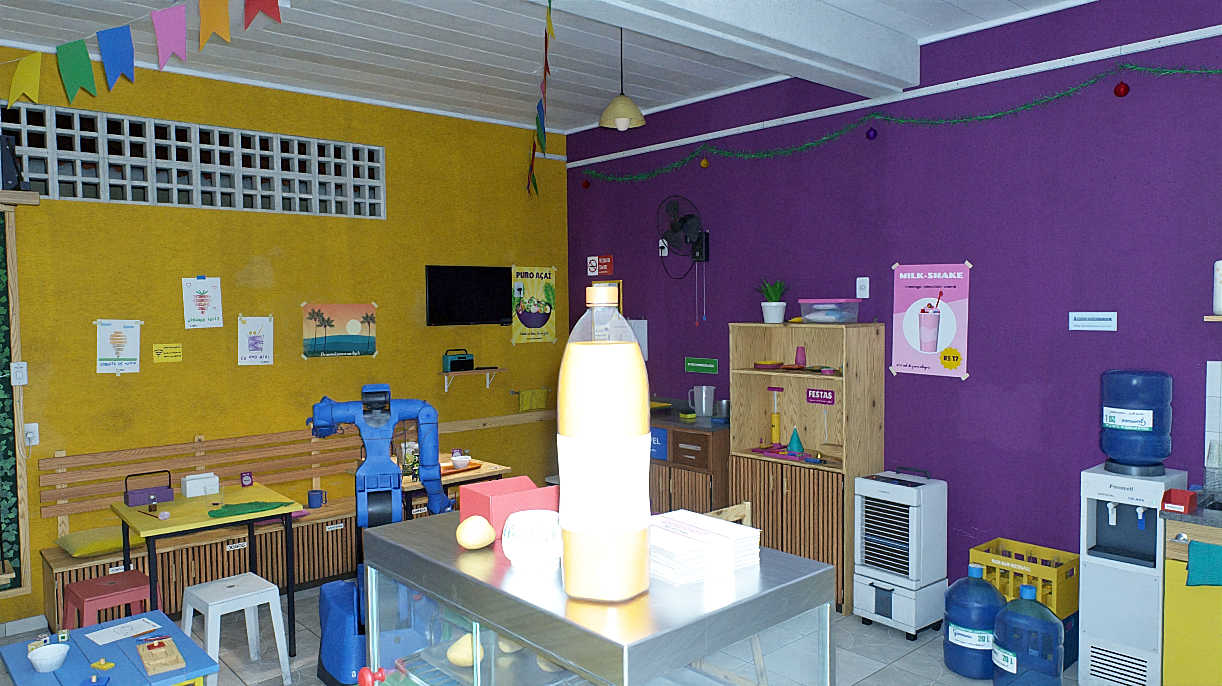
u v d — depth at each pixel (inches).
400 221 227.69
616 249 249.32
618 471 34.65
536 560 39.21
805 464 182.50
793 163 200.48
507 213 250.96
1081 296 153.86
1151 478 135.17
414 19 158.84
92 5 149.47
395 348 227.74
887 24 164.97
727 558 38.56
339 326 216.94
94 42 170.37
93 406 180.67
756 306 210.62
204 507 157.49
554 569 39.57
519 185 253.60
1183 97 140.74
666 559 37.37
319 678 144.93
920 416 178.61
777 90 203.14
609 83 207.24
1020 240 161.62
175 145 191.11
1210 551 118.45
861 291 187.72
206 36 110.62
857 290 188.47
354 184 220.41
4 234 168.99
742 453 195.75
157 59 182.58
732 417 197.84
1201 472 140.95
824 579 39.11
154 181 188.41
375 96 217.36
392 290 226.68
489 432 248.84
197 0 143.72
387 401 152.13
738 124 212.62
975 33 166.54
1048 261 157.93
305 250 210.52
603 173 252.35
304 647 164.12
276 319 206.19
